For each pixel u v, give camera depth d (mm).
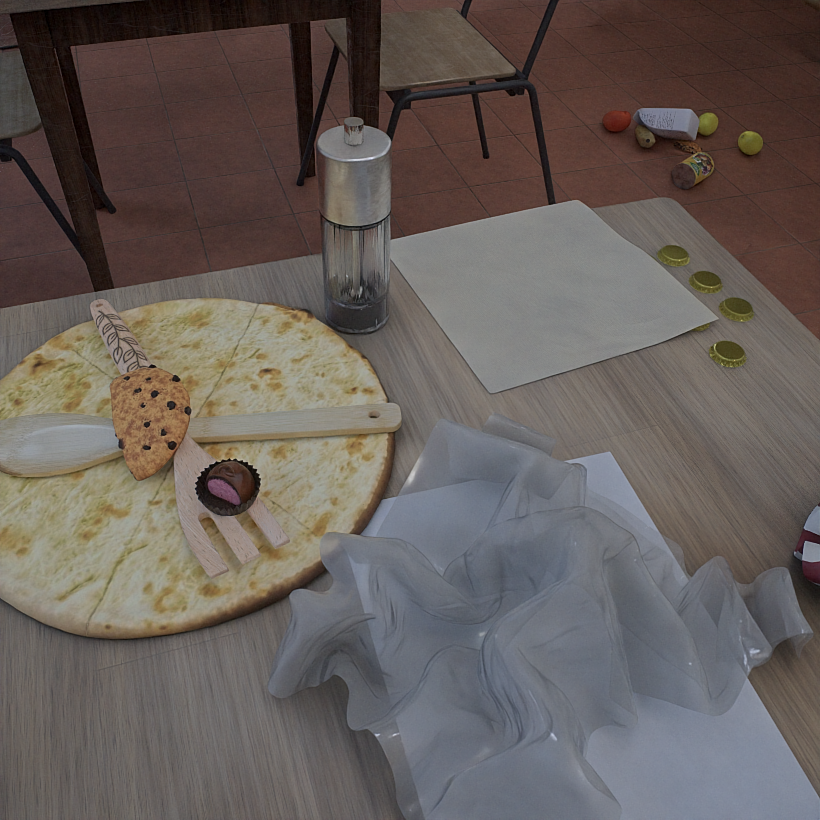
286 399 636
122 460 589
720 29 3230
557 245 806
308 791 440
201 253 2060
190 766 447
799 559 554
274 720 467
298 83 2125
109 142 2446
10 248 2055
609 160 2453
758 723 472
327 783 443
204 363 662
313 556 532
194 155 2403
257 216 2184
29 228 2119
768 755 459
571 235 819
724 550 558
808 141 2585
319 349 679
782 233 2205
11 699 470
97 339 680
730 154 2505
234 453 596
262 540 543
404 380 667
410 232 2151
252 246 2087
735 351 695
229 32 3056
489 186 2326
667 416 647
